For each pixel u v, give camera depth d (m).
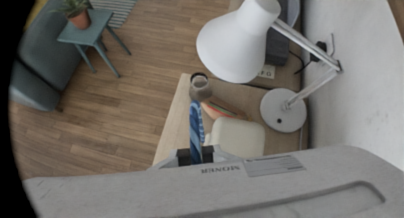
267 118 0.651
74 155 1.252
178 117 0.649
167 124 0.636
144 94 1.475
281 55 0.802
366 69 0.430
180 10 1.855
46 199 0.068
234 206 0.067
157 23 1.769
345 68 0.524
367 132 0.390
